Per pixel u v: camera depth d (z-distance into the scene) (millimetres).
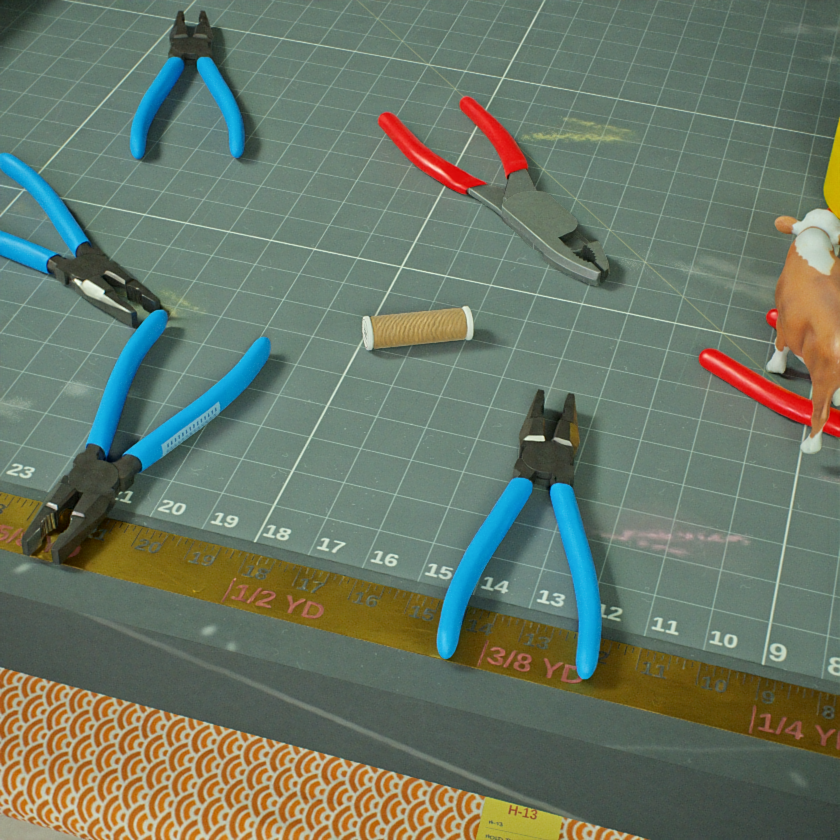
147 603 715
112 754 963
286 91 1059
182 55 1067
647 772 668
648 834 693
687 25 1154
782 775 658
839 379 758
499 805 946
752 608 727
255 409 816
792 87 1092
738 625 719
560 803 696
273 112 1038
